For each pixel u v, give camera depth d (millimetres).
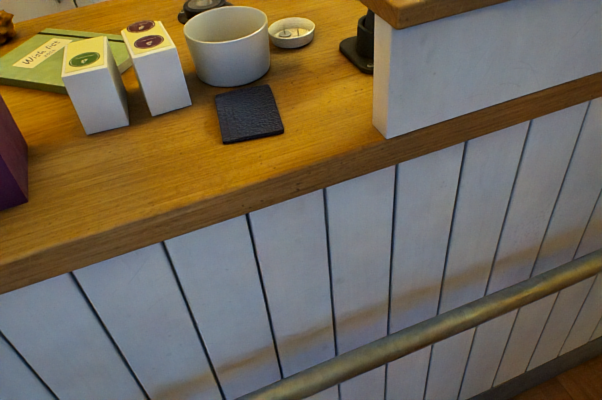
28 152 572
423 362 939
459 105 540
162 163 535
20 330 527
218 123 583
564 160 705
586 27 539
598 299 1071
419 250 710
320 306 705
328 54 684
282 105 600
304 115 580
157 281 557
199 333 646
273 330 703
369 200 605
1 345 530
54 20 861
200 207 494
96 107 569
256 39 612
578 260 750
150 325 597
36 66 704
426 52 481
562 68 564
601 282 1020
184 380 691
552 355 1176
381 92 508
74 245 467
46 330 541
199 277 578
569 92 594
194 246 545
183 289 583
